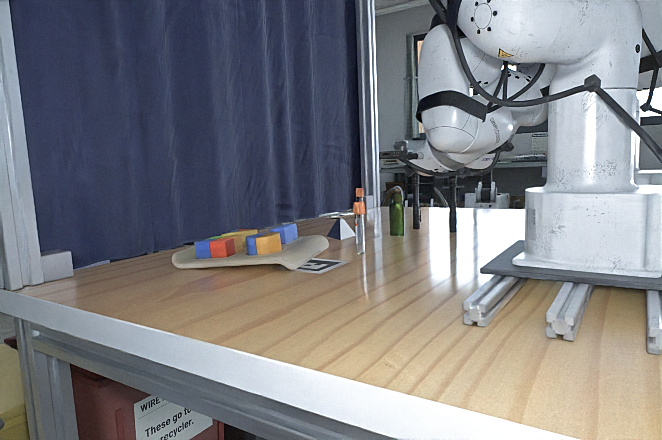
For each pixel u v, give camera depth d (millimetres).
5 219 574
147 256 770
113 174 745
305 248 688
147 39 780
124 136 753
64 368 627
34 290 581
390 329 397
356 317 431
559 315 364
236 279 591
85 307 499
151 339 429
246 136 997
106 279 622
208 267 668
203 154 892
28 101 642
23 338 608
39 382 601
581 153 465
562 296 400
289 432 361
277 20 1058
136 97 779
